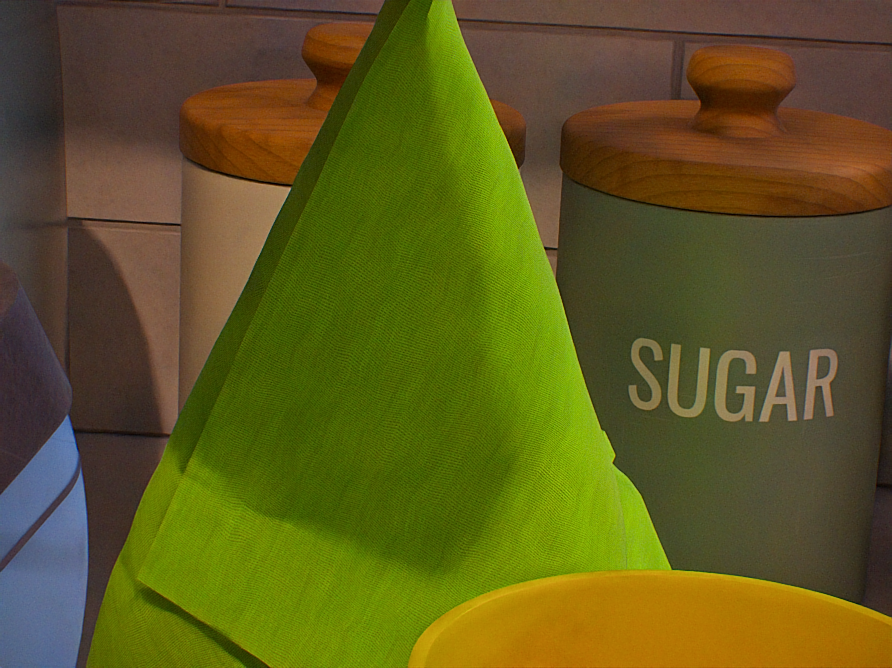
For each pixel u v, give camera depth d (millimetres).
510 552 424
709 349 622
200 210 641
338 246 427
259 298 435
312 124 632
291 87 685
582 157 634
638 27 745
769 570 640
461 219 425
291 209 436
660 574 354
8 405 225
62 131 640
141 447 786
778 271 616
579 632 353
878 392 651
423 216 424
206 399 440
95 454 777
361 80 432
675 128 649
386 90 425
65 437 235
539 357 430
